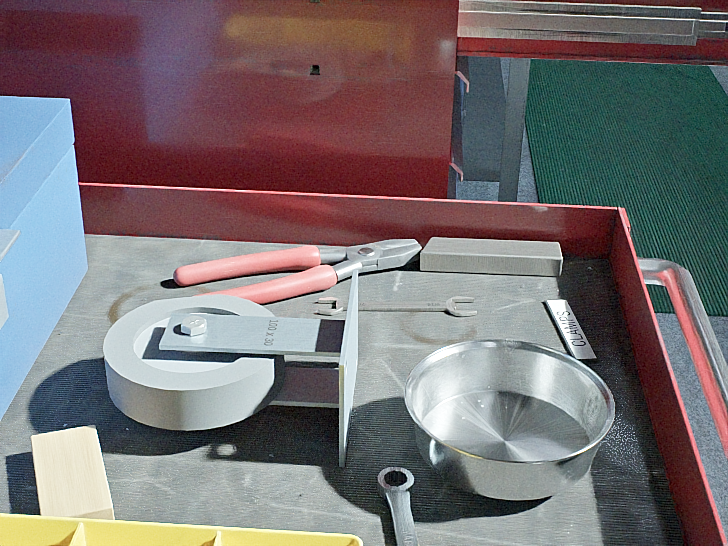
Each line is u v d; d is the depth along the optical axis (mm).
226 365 604
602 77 3431
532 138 2986
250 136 823
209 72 801
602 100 3253
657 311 2211
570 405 618
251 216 810
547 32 816
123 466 591
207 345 603
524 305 745
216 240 821
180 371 598
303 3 772
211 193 803
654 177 2777
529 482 548
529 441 597
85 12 785
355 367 660
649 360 658
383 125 812
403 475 580
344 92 802
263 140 824
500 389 637
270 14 778
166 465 592
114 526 518
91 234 825
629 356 694
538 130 3037
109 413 631
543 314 736
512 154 2288
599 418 589
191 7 779
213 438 613
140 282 762
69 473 562
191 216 813
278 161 832
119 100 816
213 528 515
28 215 650
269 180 840
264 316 641
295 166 833
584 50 832
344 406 574
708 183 2752
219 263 761
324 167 832
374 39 781
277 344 604
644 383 669
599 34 814
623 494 579
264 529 515
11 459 594
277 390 616
